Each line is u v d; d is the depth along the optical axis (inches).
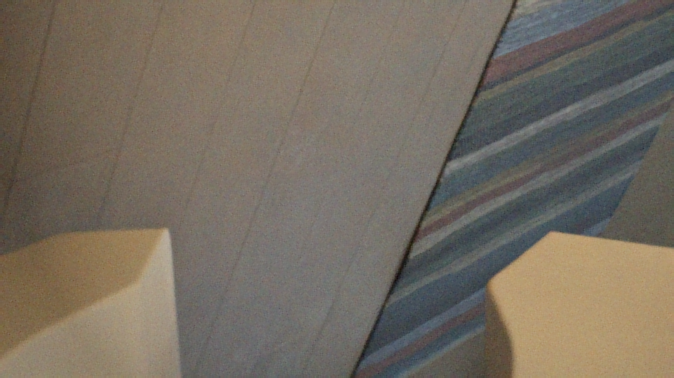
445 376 120.05
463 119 90.22
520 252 112.82
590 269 5.76
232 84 69.14
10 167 61.14
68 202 65.76
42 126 60.88
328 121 78.14
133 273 5.63
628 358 4.72
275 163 76.97
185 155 70.19
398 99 82.30
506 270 5.66
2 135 59.41
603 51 98.67
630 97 108.12
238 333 87.00
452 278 105.95
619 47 100.24
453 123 89.56
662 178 127.60
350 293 95.08
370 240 91.95
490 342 5.33
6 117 58.86
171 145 68.76
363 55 76.25
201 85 67.32
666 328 5.05
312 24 70.77
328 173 82.01
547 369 4.60
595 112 104.98
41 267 5.75
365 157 84.02
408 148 87.30
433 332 110.43
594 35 95.72
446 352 116.33
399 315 103.12
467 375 124.09
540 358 4.68
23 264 5.81
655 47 105.15
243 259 81.37
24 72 57.87
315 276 89.57
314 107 76.10
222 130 71.13
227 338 86.37
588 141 107.80
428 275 102.11
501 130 94.89
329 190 83.45
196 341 83.74
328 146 79.95
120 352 5.40
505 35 86.12
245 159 74.49
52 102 60.33
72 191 65.43
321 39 72.25
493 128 93.76
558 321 5.05
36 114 60.09
